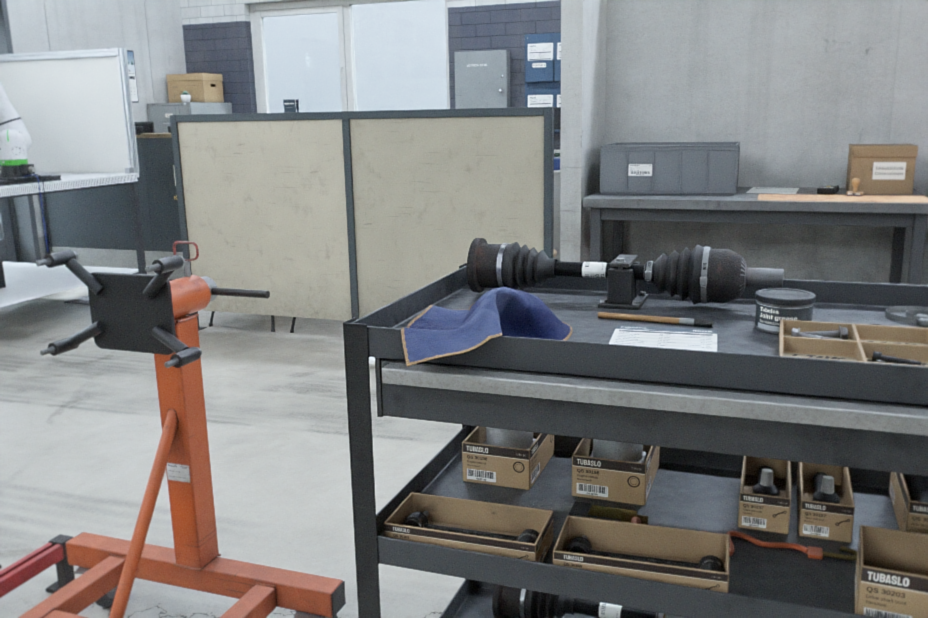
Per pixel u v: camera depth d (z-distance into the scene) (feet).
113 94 17.513
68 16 22.362
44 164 18.526
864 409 3.182
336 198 14.372
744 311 4.598
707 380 3.419
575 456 4.765
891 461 3.253
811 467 4.899
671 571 3.751
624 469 4.681
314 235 14.673
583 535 4.218
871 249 13.467
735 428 3.429
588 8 12.746
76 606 6.068
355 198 14.251
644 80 14.076
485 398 3.781
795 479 4.981
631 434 3.585
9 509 8.733
